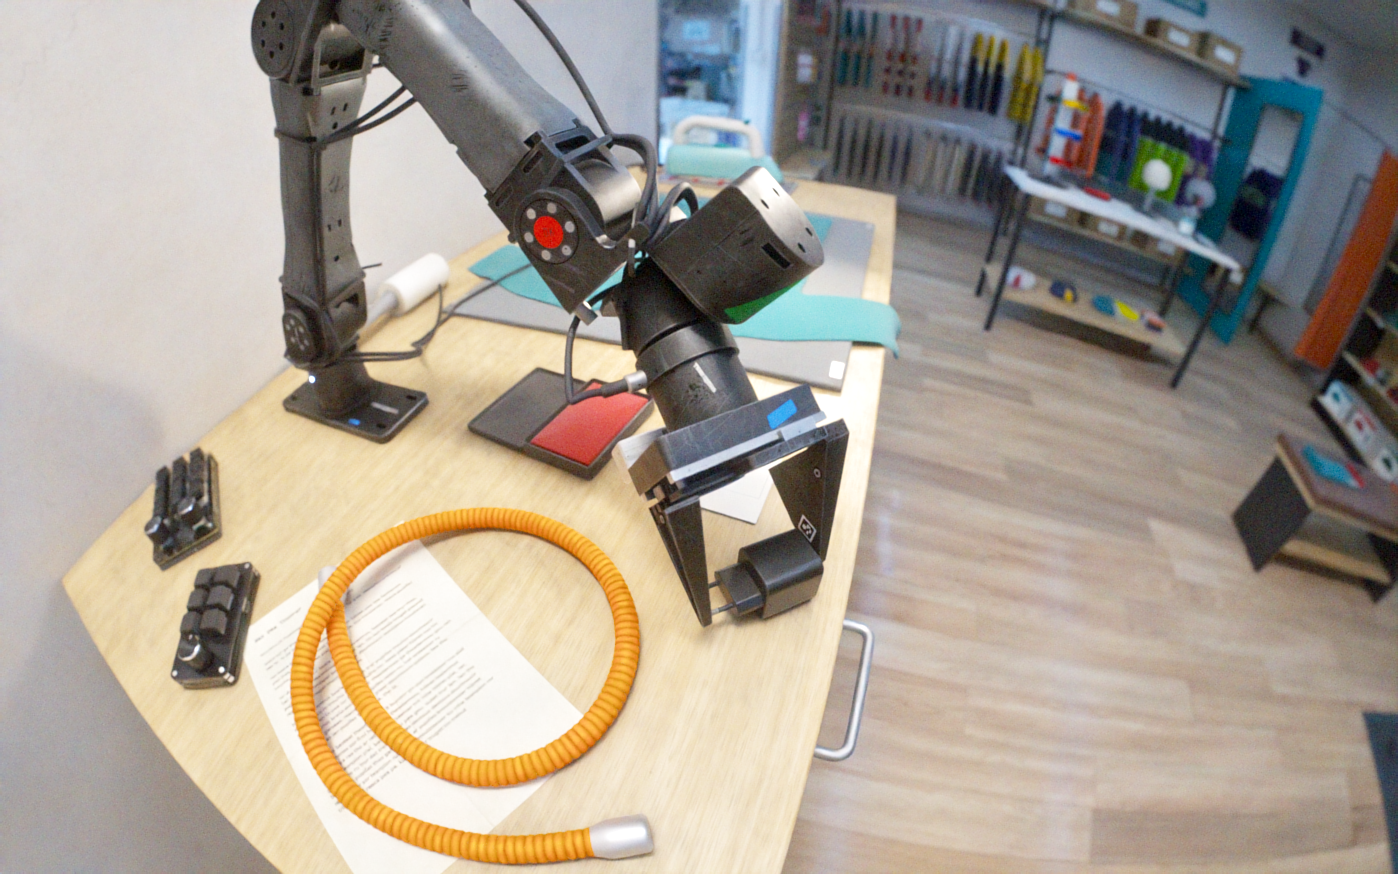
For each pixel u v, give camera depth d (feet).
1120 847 2.614
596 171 0.877
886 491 5.549
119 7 0.639
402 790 0.778
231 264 1.454
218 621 0.895
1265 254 7.524
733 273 0.844
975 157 12.374
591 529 1.294
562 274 0.914
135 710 1.199
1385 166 4.515
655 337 0.964
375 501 1.321
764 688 0.997
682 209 3.172
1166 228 6.269
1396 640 3.199
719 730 0.929
